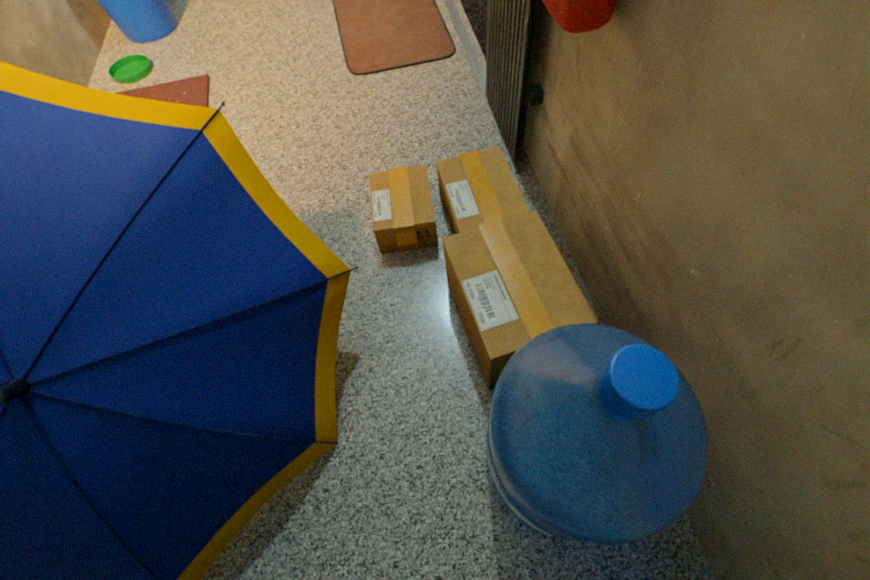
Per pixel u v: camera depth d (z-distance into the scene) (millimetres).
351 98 1358
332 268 778
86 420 504
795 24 370
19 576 537
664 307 670
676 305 636
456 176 1011
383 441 824
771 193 431
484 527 744
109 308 515
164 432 559
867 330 365
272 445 689
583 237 929
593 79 738
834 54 344
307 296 720
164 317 551
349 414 853
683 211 574
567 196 969
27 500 495
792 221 414
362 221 1102
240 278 633
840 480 422
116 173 557
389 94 1360
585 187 864
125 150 578
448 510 760
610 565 708
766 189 436
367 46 1488
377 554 731
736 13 426
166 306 555
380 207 998
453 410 848
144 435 546
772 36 394
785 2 375
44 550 531
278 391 691
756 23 407
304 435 740
